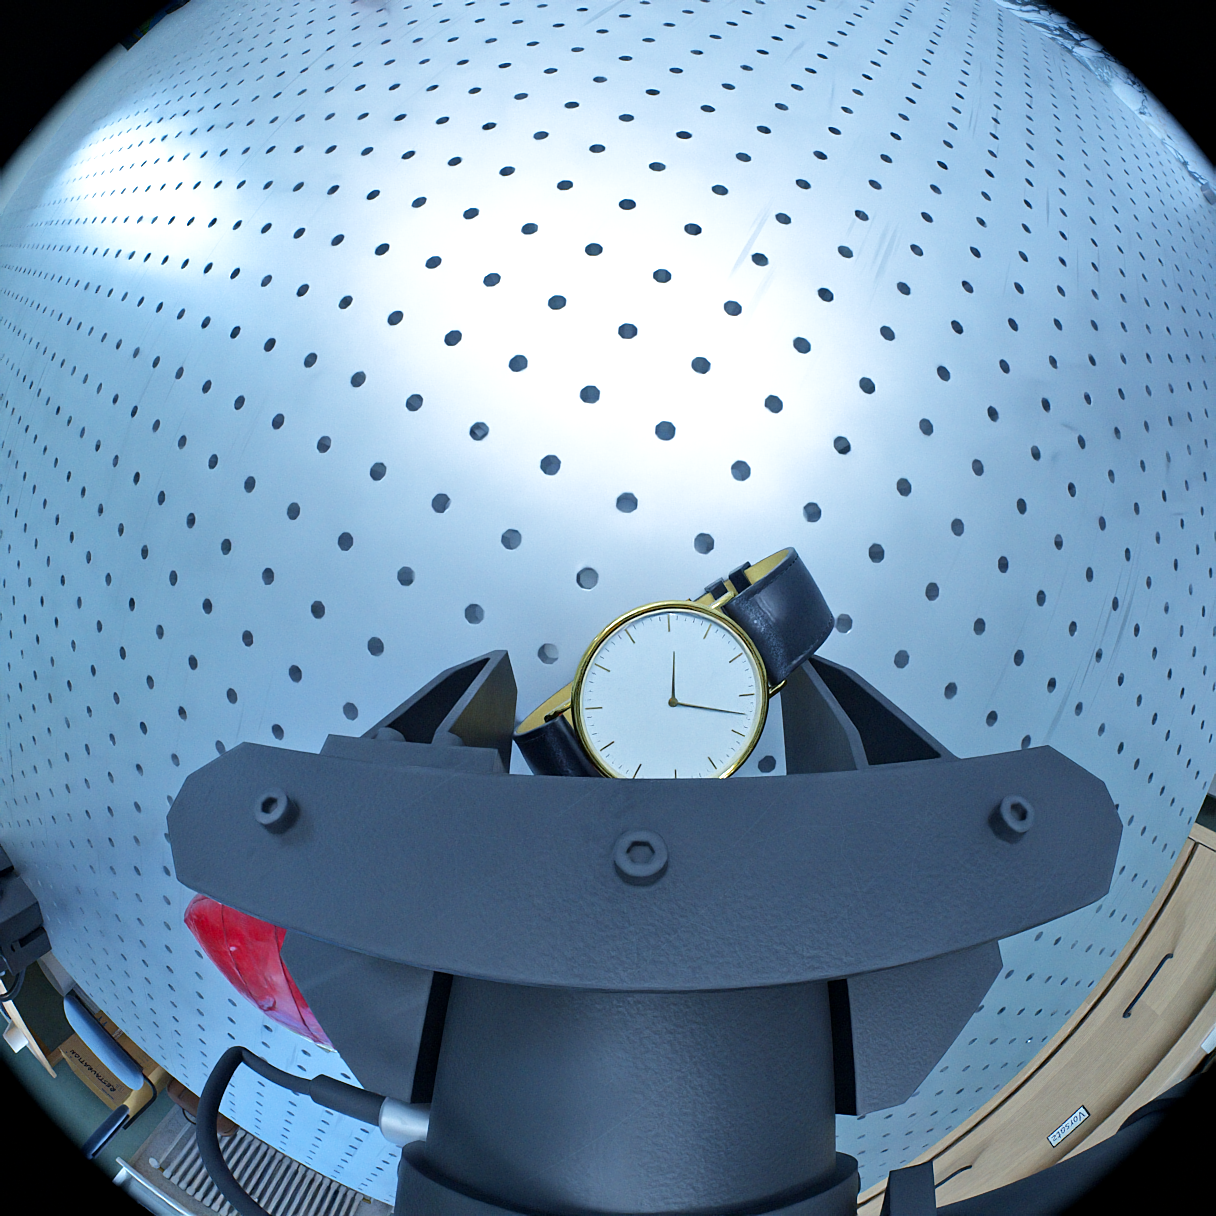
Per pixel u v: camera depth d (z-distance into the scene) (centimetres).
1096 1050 28.9
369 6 12.9
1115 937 15.6
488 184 14.2
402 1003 5.4
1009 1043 16.3
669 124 13.8
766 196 14.0
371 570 15.3
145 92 13.1
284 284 14.7
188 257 14.6
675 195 14.1
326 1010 5.1
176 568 15.6
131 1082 64.9
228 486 15.3
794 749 10.6
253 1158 98.0
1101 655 14.8
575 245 14.4
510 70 13.6
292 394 15.0
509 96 13.8
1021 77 11.7
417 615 15.4
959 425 14.4
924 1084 16.5
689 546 15.0
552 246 14.4
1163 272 12.6
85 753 16.5
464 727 8.9
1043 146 12.5
